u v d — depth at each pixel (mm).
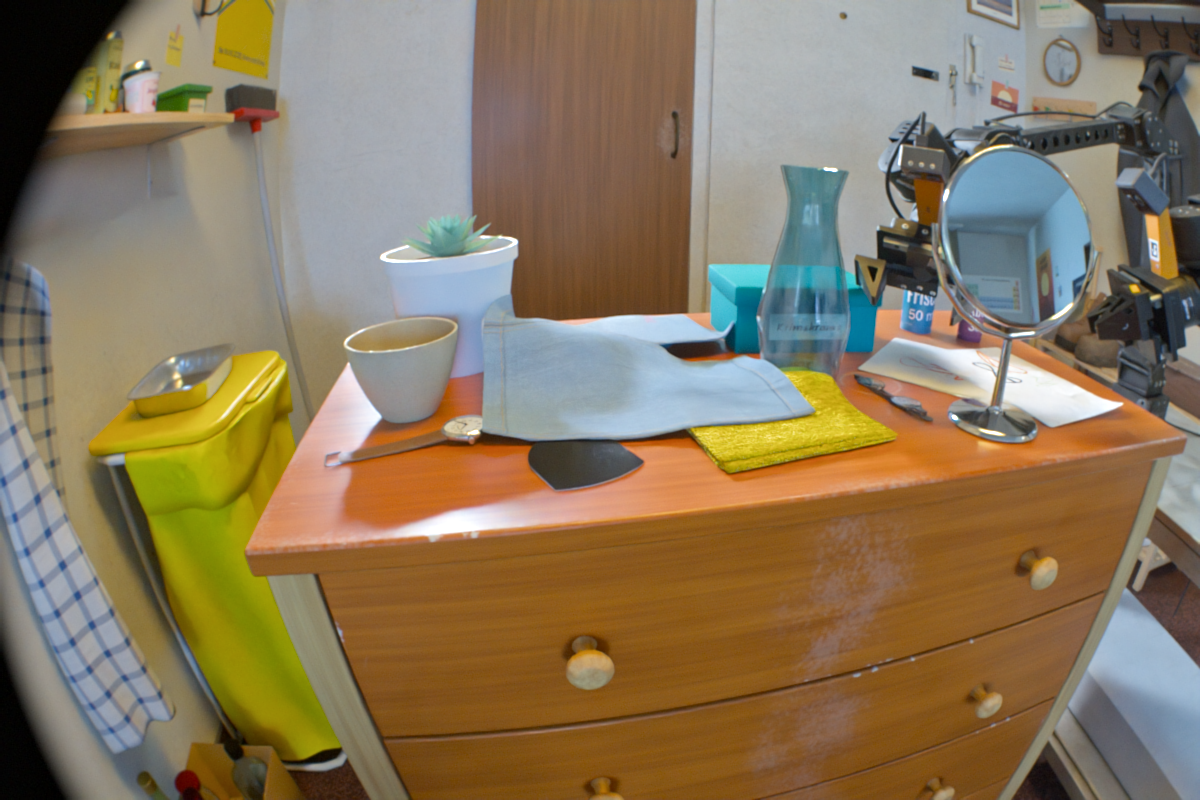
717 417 513
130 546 773
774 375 580
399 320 547
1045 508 528
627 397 543
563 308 1961
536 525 390
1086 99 1740
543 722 478
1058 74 1818
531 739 483
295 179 1577
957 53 1913
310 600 377
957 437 520
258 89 1184
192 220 1024
